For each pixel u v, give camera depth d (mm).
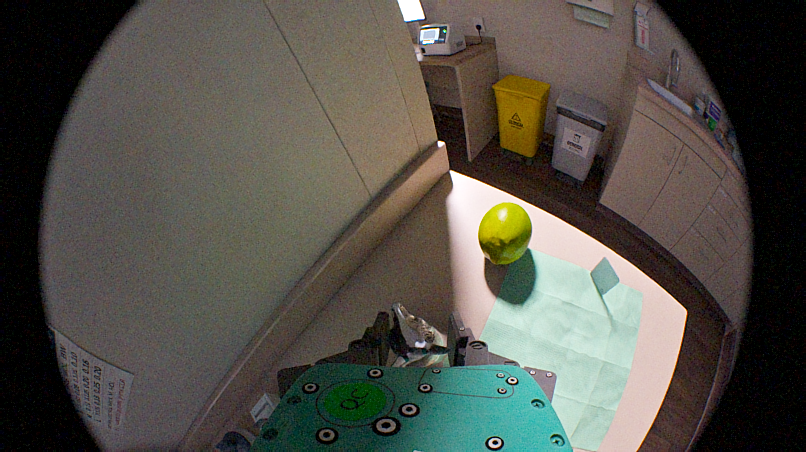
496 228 201
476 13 890
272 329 221
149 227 97
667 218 565
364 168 236
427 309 236
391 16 145
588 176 1181
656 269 718
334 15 115
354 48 149
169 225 112
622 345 140
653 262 746
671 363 90
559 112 875
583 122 798
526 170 1358
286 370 100
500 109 1162
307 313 253
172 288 128
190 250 134
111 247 70
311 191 203
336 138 193
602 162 1128
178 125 87
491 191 289
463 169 1512
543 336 181
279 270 216
